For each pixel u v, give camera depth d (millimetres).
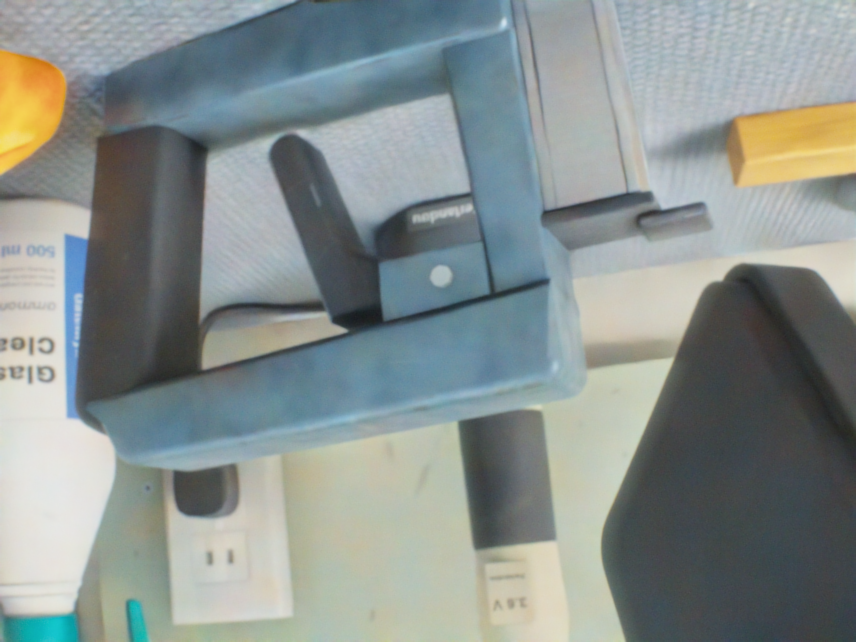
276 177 282
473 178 252
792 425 54
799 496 52
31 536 366
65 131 343
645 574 72
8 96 277
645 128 398
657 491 71
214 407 265
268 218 454
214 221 449
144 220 289
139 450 272
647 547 72
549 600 436
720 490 61
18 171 369
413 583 573
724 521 61
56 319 384
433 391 242
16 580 367
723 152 430
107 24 280
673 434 69
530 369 233
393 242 467
